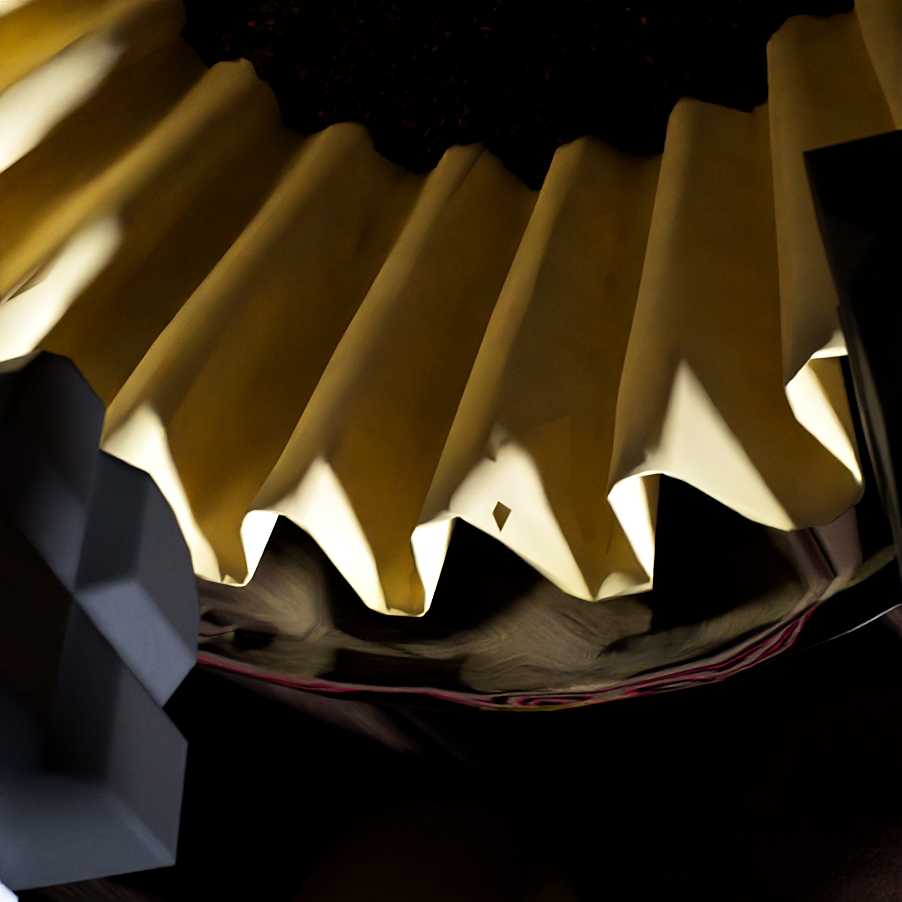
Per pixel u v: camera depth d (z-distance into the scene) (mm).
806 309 90
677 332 102
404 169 136
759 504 96
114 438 111
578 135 127
